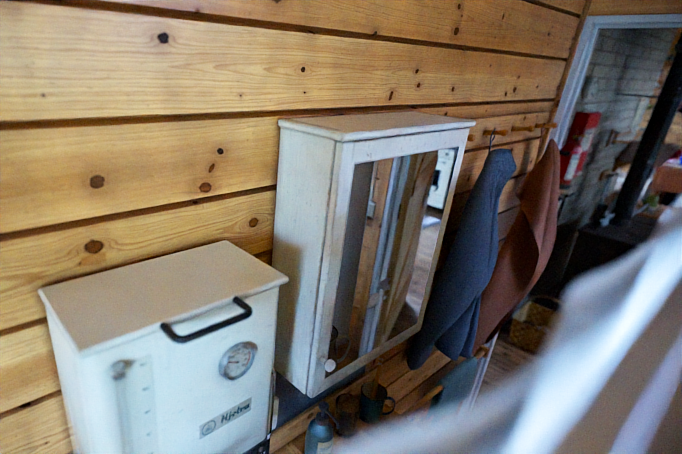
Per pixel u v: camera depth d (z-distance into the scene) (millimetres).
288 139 762
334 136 668
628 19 1388
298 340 872
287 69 738
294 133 747
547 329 3057
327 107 833
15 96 496
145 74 584
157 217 674
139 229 661
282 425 1105
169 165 656
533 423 247
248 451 758
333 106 843
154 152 633
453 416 119
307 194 756
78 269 620
